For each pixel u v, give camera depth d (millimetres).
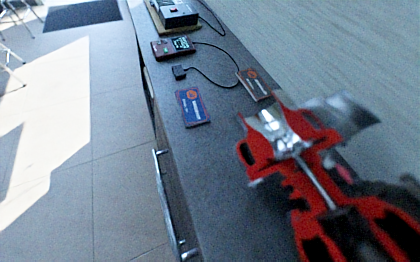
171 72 514
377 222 200
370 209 199
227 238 283
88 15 2181
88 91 1448
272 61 518
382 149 317
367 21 302
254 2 538
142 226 911
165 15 606
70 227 898
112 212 944
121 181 1039
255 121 370
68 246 853
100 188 1012
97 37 1914
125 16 2210
